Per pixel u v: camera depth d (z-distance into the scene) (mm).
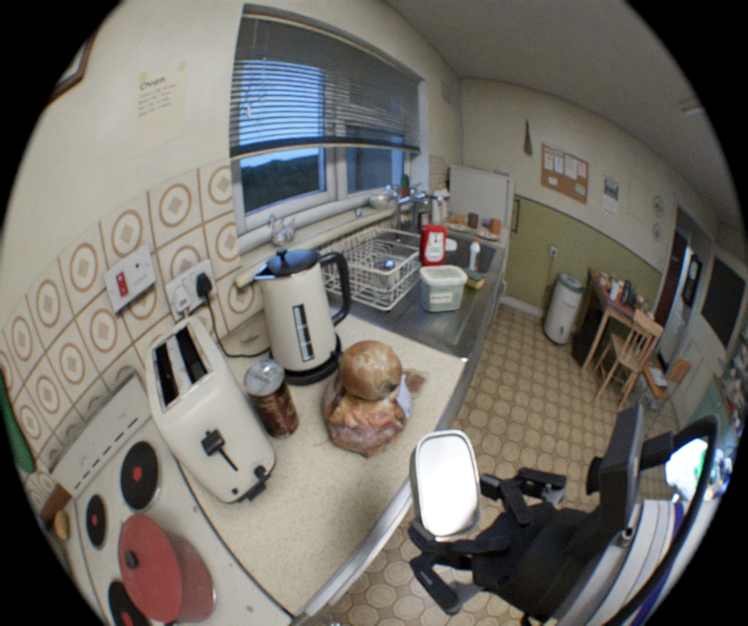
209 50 194
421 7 503
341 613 509
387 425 372
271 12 241
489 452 1217
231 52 252
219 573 156
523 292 2338
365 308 751
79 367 156
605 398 1265
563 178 1479
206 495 267
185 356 349
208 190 434
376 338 626
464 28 634
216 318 574
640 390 1131
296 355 476
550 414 1331
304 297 440
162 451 305
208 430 221
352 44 590
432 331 657
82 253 141
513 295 2432
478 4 336
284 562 210
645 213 840
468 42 805
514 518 115
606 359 1635
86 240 145
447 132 1613
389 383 368
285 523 267
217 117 354
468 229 1433
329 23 407
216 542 203
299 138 665
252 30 264
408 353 580
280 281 413
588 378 1504
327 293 829
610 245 1374
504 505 151
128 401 293
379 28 585
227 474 251
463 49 937
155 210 315
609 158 949
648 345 910
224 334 610
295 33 386
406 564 746
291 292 424
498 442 1260
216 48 206
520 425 1324
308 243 770
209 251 500
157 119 204
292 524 268
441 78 1261
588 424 1144
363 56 686
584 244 1620
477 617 402
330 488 328
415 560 116
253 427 295
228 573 163
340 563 223
